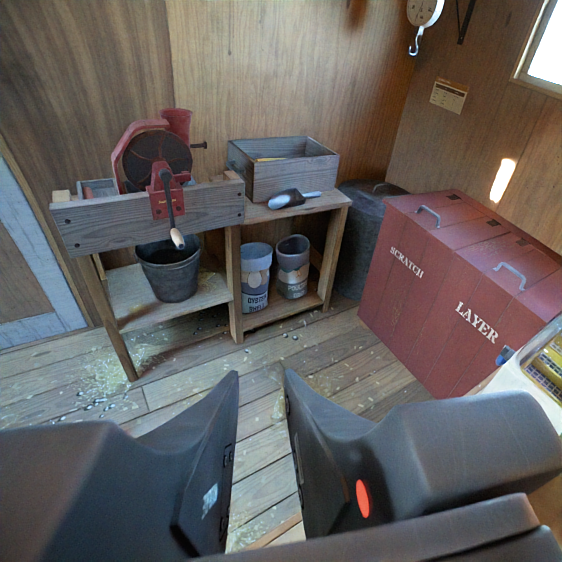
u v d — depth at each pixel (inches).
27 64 34.81
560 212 53.93
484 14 53.71
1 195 39.63
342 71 59.26
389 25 58.63
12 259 44.44
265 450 49.16
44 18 33.76
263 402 55.47
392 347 67.21
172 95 44.91
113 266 54.23
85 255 36.28
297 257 64.34
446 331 54.72
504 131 57.61
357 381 63.07
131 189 40.84
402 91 70.56
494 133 59.21
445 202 61.69
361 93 64.81
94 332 57.34
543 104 51.01
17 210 41.37
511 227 59.83
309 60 54.23
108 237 35.54
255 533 40.12
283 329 69.07
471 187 66.34
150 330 60.89
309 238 81.14
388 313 65.38
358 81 62.63
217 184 41.17
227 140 54.42
